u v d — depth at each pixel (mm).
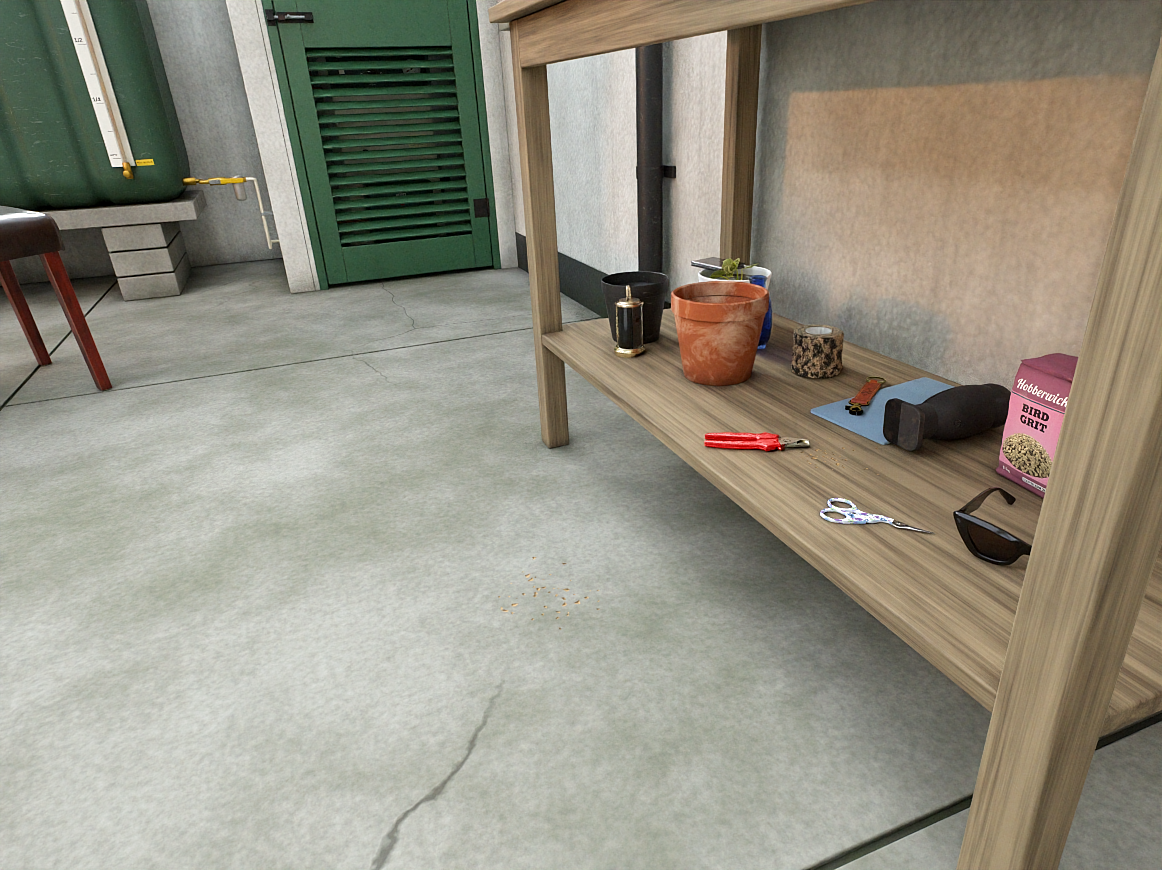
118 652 1057
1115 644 501
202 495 1484
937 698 909
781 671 961
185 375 2186
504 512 1367
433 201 3386
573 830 765
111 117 2831
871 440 981
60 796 837
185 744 896
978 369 1156
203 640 1071
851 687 930
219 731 912
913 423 916
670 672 968
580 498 1403
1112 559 460
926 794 787
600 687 948
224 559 1265
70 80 2766
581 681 960
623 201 2246
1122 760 818
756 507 842
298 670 1004
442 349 2314
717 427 1041
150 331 2660
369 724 910
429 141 3109
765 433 993
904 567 719
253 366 2238
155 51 3091
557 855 741
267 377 2138
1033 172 1013
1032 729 538
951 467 902
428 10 2932
